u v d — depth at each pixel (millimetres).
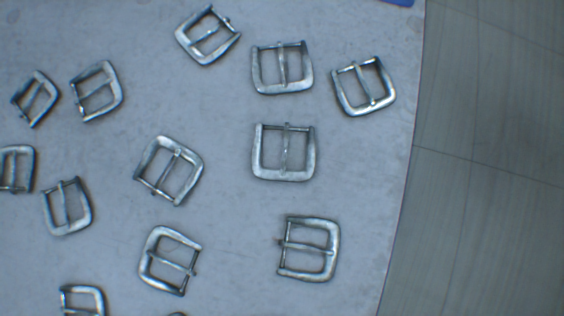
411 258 1042
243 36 324
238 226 303
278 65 320
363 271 299
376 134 313
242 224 303
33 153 304
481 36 1135
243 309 295
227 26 318
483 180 1071
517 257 1038
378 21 326
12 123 314
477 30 1137
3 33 328
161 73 319
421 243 1047
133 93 317
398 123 314
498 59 1125
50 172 308
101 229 302
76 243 300
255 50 312
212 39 323
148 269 295
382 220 304
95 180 307
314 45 323
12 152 304
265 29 325
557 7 1161
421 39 325
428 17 1140
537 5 1160
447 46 1126
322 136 312
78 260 298
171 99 316
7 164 309
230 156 310
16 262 297
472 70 1117
